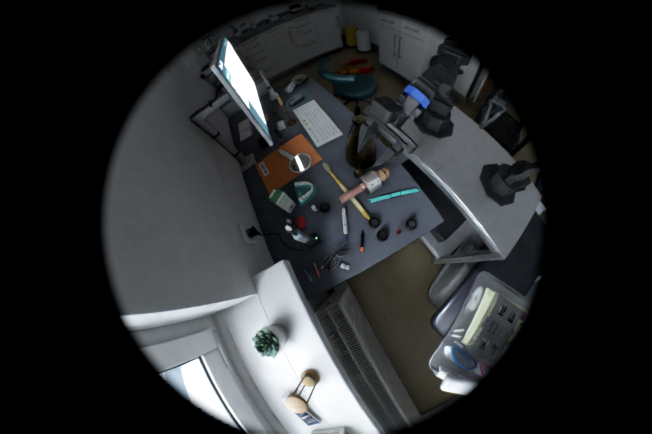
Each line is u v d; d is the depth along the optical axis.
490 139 0.586
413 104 0.264
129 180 0.218
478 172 0.569
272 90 0.952
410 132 0.686
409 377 0.979
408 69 1.505
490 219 0.514
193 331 0.380
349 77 0.881
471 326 0.373
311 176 0.760
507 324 0.314
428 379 0.932
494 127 1.139
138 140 0.259
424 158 0.640
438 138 0.642
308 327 0.419
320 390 0.360
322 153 0.781
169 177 0.343
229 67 0.352
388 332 1.132
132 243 0.191
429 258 1.210
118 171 0.193
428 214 0.603
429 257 1.212
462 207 0.575
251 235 0.595
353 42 2.119
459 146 0.617
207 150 0.604
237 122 1.023
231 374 0.392
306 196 0.707
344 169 0.732
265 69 2.059
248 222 0.670
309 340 0.409
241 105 0.373
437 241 1.096
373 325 1.173
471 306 0.392
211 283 0.334
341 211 0.685
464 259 0.760
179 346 0.296
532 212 0.457
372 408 0.490
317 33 1.802
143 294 0.174
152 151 0.303
